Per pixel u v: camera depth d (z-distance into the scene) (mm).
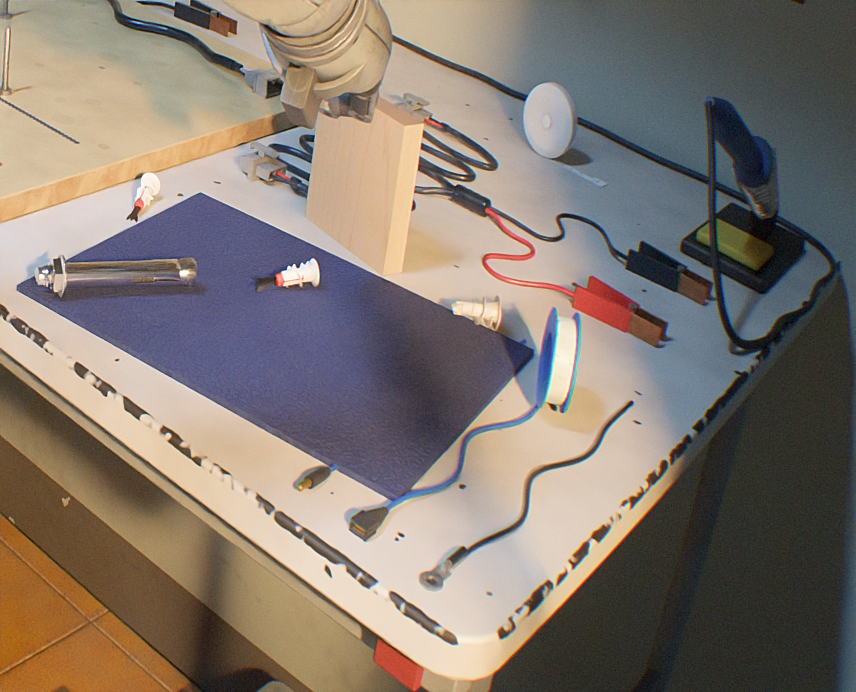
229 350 775
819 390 1050
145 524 1809
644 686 1067
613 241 975
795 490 1081
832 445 1046
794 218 1049
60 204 932
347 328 811
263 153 997
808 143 1027
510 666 1371
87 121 1024
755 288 921
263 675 1678
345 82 676
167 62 1162
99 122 1025
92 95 1074
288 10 574
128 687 1765
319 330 805
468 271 904
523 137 1149
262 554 702
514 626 590
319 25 617
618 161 1127
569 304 875
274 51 694
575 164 1107
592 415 753
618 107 1175
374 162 880
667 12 1118
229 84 1130
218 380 746
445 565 616
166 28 1221
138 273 815
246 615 1684
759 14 1045
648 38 1138
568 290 874
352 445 701
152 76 1127
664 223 1017
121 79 1113
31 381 834
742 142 885
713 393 786
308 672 1614
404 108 1143
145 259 864
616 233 989
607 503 675
